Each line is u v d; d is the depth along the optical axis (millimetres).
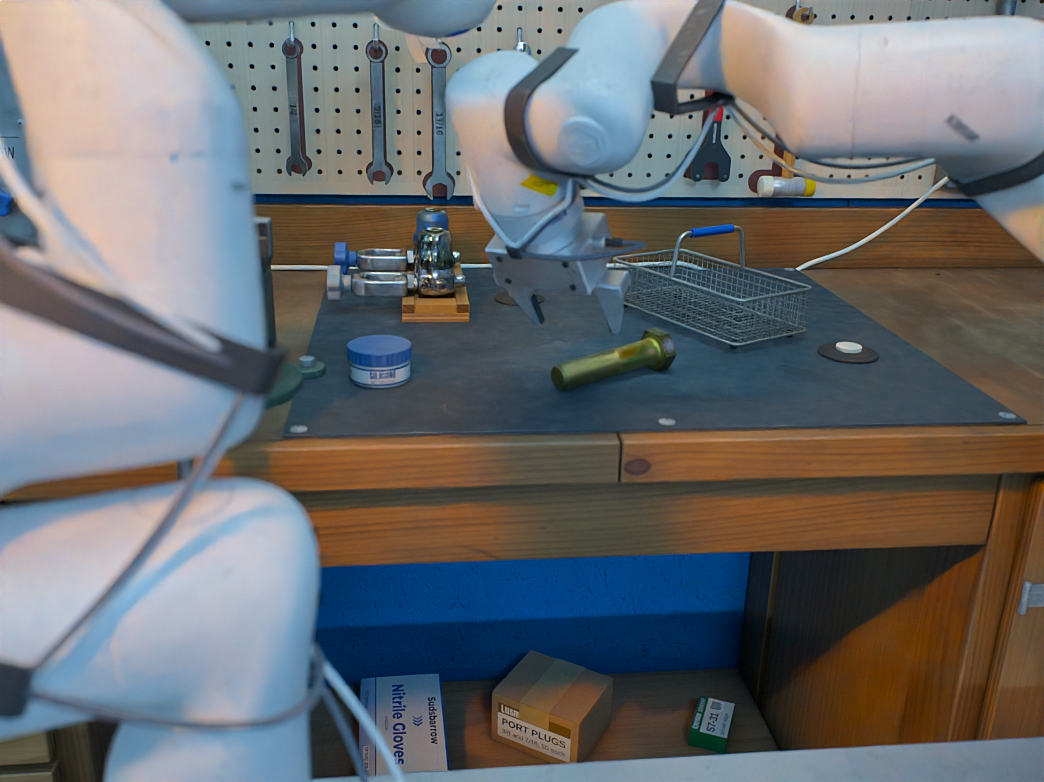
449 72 1262
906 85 612
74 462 401
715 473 841
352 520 851
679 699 1578
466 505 858
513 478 821
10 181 369
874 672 1191
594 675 1491
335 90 1279
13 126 1079
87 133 376
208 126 394
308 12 437
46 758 875
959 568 984
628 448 824
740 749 1474
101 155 379
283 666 439
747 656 1612
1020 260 1443
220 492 445
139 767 451
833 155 659
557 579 1570
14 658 390
